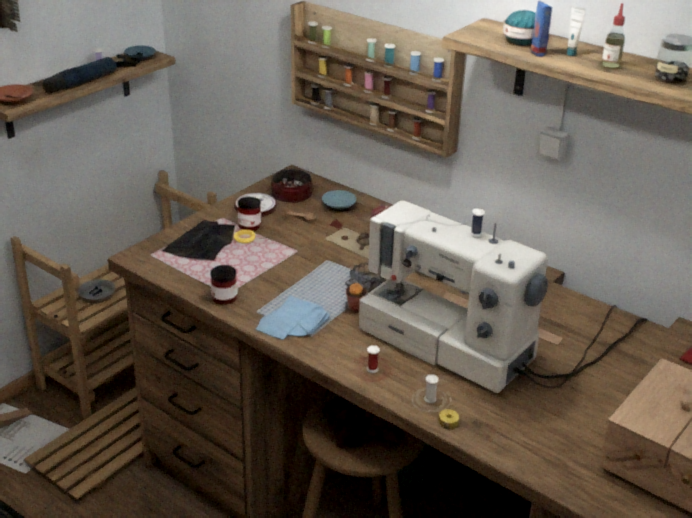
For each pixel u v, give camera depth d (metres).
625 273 2.451
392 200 2.865
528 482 1.904
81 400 3.117
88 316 3.075
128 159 3.299
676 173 2.260
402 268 2.210
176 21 3.172
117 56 3.079
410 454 2.395
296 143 3.034
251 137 3.159
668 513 1.847
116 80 2.949
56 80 2.804
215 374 2.517
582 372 2.201
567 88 2.347
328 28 2.712
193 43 3.161
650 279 2.413
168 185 3.414
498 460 1.953
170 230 2.709
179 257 2.586
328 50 2.725
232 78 3.106
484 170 2.605
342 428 2.439
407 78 2.575
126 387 3.294
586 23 2.257
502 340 2.064
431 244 2.115
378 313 2.258
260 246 2.642
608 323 2.366
